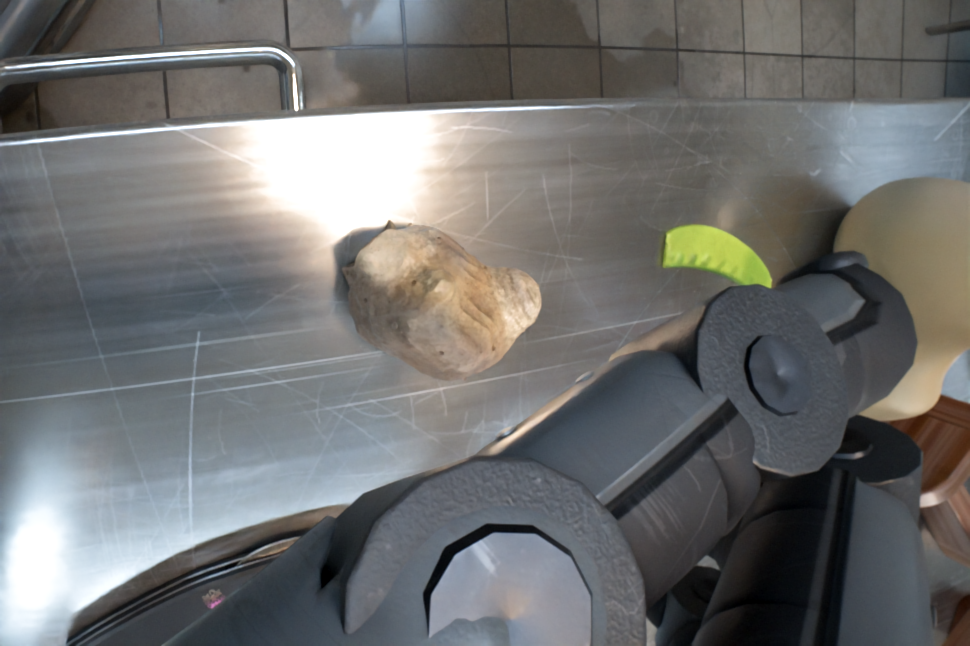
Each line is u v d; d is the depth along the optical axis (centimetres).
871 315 5.7
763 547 5.4
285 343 20.5
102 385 19.2
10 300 18.2
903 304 5.8
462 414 22.5
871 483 5.8
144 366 19.5
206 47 27.5
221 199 19.3
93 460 19.5
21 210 17.9
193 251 19.4
